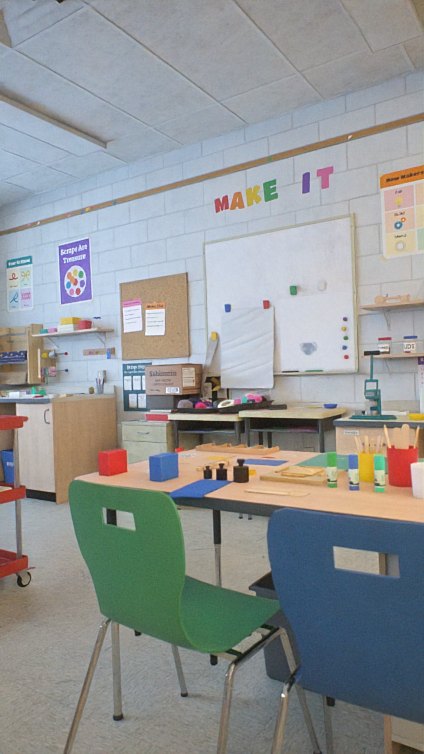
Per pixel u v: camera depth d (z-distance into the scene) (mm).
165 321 4575
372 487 1343
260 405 3812
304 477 1430
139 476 1591
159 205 4608
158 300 4613
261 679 1777
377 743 1456
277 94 3659
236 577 2667
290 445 3971
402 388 3519
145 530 1145
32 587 2625
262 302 4061
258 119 4014
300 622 964
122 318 4847
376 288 3600
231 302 4212
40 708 1660
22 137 4184
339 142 3712
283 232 3954
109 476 1607
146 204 4687
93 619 2257
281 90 3609
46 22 2854
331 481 1354
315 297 3826
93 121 3960
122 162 4738
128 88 3521
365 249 3636
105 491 1199
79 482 1257
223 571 2754
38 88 3485
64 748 1340
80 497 1263
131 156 4615
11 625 2227
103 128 4077
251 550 3063
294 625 974
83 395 4648
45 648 2028
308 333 3860
